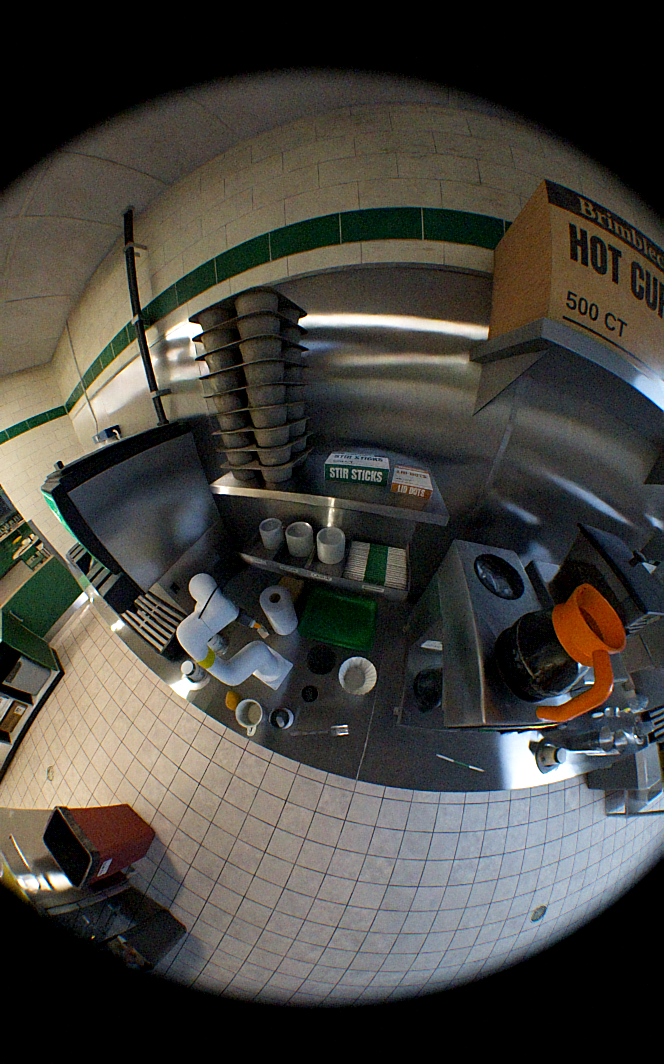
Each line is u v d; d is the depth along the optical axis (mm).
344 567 668
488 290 182
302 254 237
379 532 711
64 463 997
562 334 80
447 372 352
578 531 408
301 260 249
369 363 403
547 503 424
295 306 269
